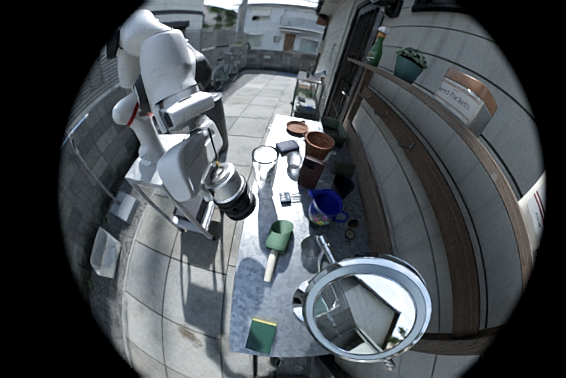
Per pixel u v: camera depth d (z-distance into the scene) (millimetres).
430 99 168
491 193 133
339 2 1068
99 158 563
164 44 66
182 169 149
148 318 462
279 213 530
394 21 326
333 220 485
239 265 396
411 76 255
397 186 501
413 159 364
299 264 438
